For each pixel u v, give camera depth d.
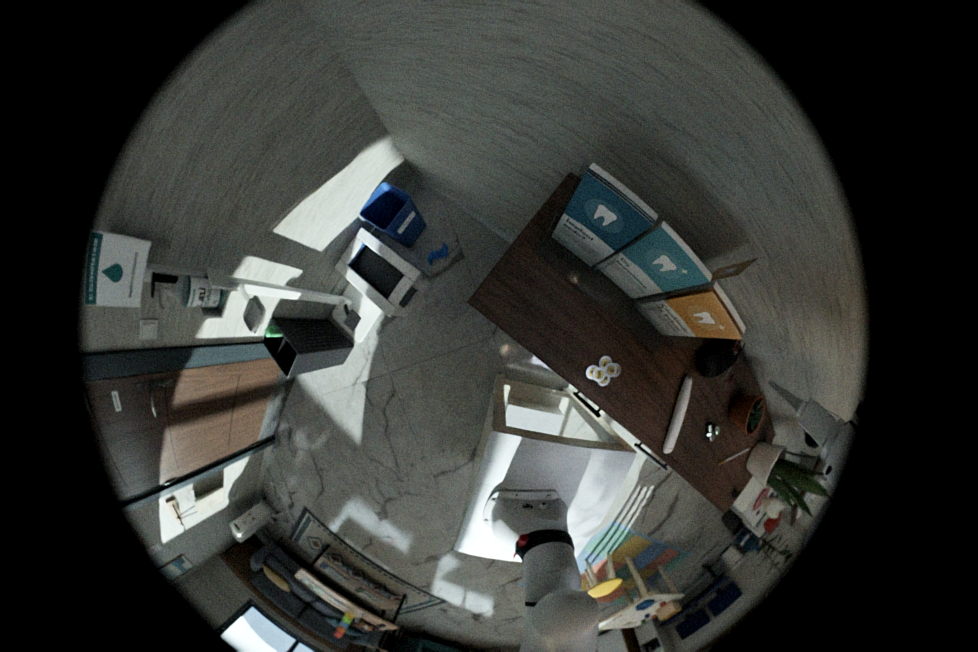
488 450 0.483
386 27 0.193
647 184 0.306
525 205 0.719
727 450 0.357
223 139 0.236
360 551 1.292
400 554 1.244
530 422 0.889
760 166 0.089
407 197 0.937
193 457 0.535
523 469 0.475
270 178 0.475
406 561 1.241
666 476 1.026
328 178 0.687
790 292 0.145
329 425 1.276
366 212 0.956
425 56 0.277
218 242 0.427
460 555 1.188
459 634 1.215
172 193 0.179
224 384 0.707
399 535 1.238
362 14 0.144
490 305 0.436
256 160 0.385
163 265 0.232
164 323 0.310
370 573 1.288
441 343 1.183
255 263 0.625
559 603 0.151
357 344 1.240
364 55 0.299
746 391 0.352
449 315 1.177
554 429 0.878
